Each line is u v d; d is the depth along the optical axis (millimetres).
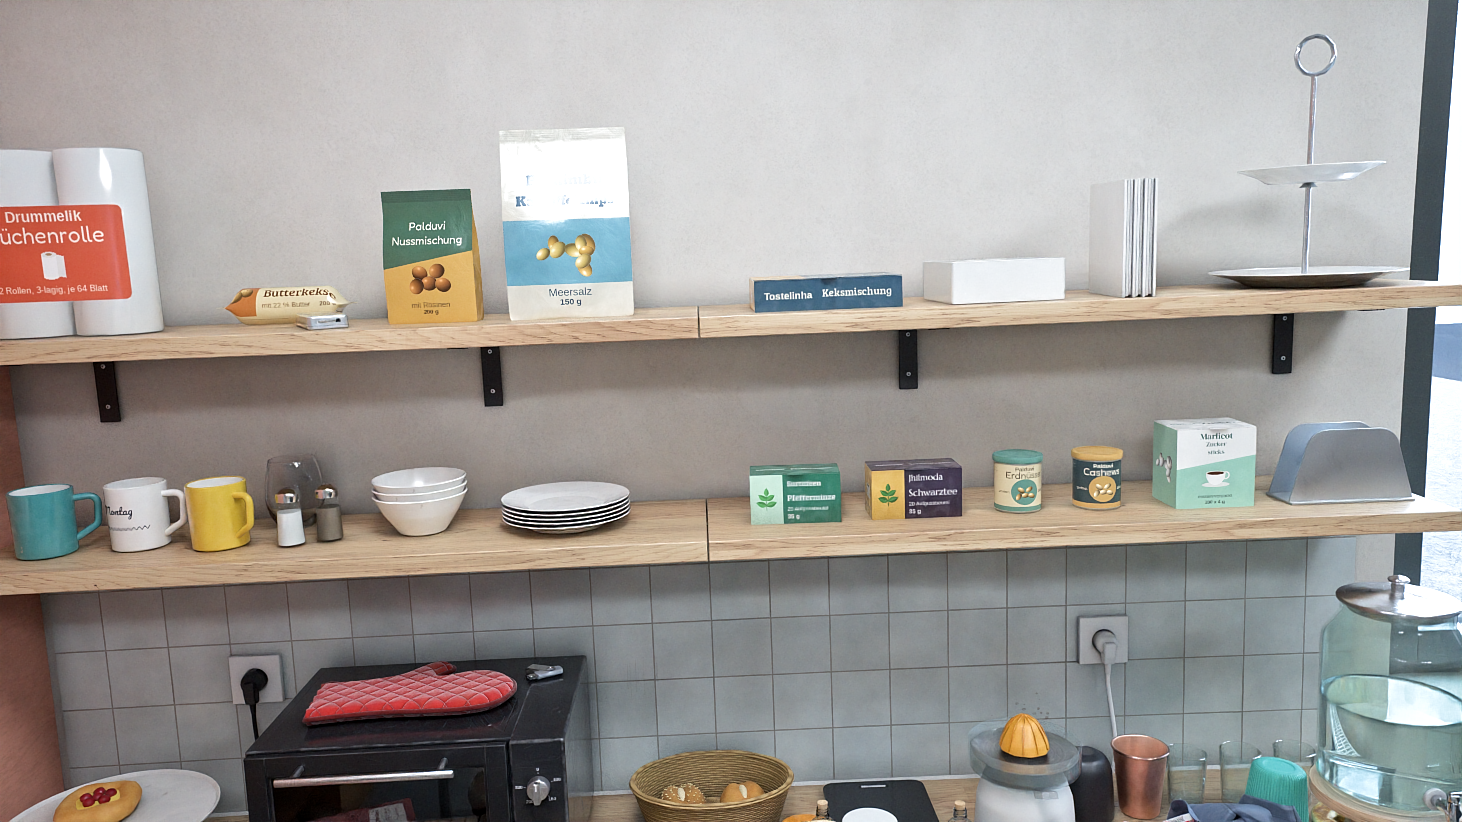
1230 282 1808
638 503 1821
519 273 1590
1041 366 1822
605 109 1745
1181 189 1784
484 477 1829
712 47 1734
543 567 1574
